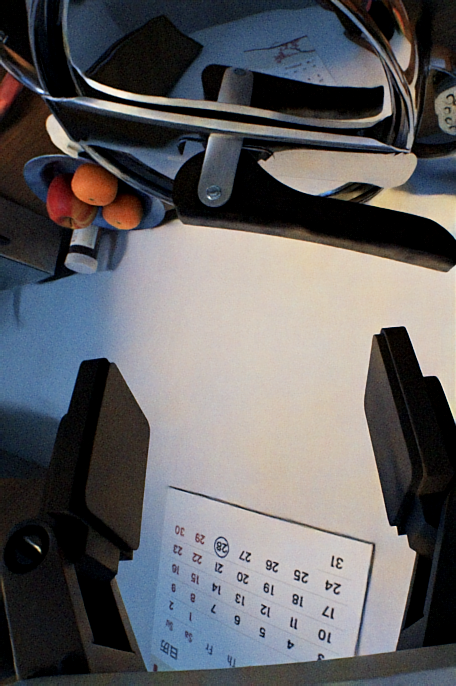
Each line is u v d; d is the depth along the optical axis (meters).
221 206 0.230
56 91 0.229
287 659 0.459
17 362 0.993
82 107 0.218
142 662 0.083
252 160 0.232
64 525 0.078
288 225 0.238
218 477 0.551
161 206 0.593
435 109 0.353
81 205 0.556
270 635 0.475
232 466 0.539
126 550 0.096
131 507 0.098
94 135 0.240
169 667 0.565
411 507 0.086
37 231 0.706
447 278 0.407
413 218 0.239
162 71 0.194
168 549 0.586
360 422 0.446
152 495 0.624
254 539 0.501
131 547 0.095
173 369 0.625
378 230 0.237
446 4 0.276
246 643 0.493
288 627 0.463
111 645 0.081
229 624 0.511
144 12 0.166
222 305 0.581
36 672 0.059
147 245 0.708
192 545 0.559
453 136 0.415
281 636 0.466
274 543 0.485
